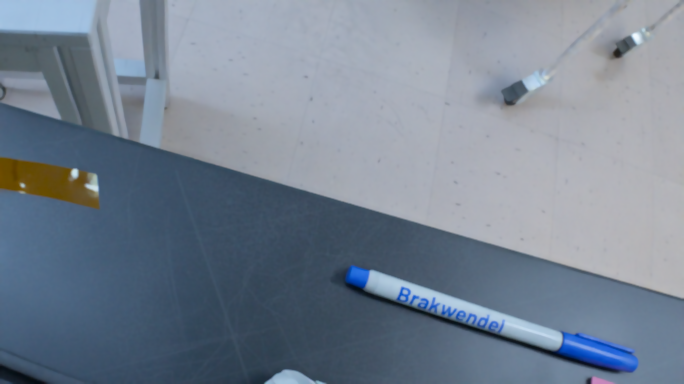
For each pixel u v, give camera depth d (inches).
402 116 52.22
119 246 8.93
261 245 9.47
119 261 8.86
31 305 8.33
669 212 56.35
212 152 47.15
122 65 41.86
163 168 9.49
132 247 8.98
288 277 9.41
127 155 9.41
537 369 9.88
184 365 8.61
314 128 49.88
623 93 59.77
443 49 55.64
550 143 55.19
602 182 55.31
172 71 48.54
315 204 9.90
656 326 10.73
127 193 9.22
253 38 51.27
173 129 46.99
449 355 9.61
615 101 59.09
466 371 9.58
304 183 48.14
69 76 15.14
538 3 60.80
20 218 8.68
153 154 9.52
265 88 50.00
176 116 47.39
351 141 50.29
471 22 57.58
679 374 10.53
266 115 49.24
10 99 44.48
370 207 48.81
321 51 52.44
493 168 52.76
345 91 51.69
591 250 52.58
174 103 47.70
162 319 8.75
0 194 8.71
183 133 47.08
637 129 58.67
